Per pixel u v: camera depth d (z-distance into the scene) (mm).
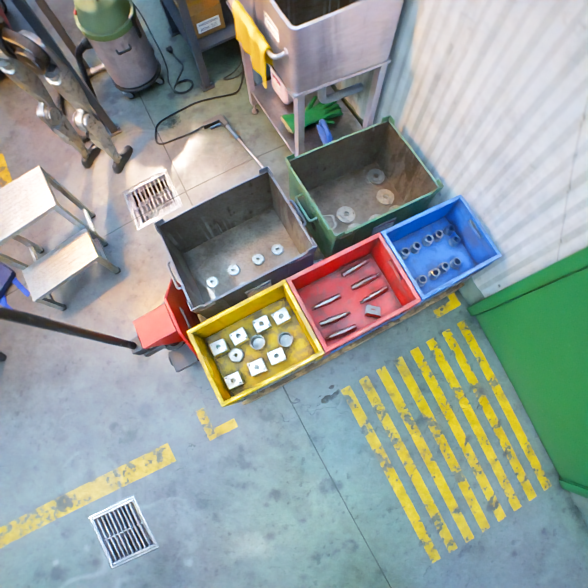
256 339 1272
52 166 1805
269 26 991
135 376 1581
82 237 1475
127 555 1452
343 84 1592
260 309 1292
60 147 1827
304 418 1533
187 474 1500
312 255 1258
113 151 1664
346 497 1469
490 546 1407
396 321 1452
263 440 1521
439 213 1252
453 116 1068
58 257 1462
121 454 1519
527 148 870
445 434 1504
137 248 1693
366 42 1028
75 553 1440
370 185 1547
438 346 1573
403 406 1531
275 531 1449
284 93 1531
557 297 1030
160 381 1575
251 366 1217
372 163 1568
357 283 1280
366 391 1546
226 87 1863
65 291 1665
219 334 1280
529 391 1411
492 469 1468
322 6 1122
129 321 1628
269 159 1762
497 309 1386
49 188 1285
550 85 738
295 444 1515
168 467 1507
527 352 1312
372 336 1445
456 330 1584
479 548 1408
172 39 1948
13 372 1598
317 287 1302
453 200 1190
